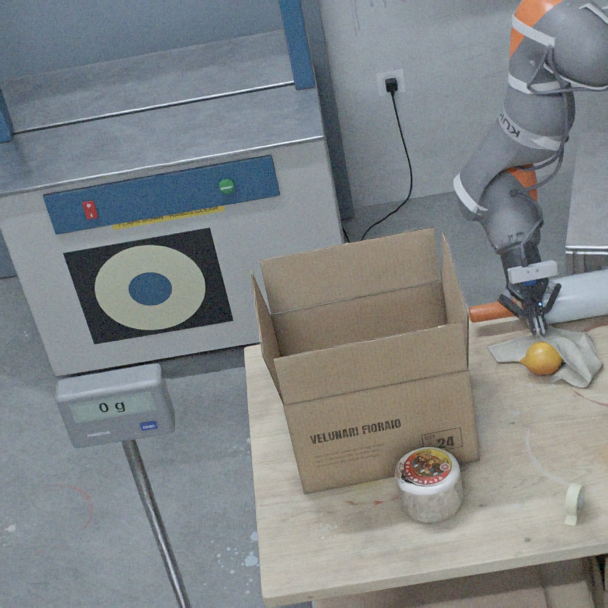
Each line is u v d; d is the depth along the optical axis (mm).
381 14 4322
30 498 4030
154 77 4084
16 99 4114
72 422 3024
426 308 2774
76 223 3871
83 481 4047
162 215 3875
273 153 3788
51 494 4029
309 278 2702
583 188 3236
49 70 4294
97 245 3938
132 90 4051
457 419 2624
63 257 3956
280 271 2687
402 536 2597
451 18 4348
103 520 3926
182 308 4095
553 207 4616
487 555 2536
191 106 3942
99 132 3918
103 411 3009
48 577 3807
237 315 4134
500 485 2650
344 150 4626
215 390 4236
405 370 2528
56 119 4001
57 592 3765
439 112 4560
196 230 3928
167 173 3795
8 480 4095
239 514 3867
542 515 2583
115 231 3912
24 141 3944
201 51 4149
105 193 3815
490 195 2852
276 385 2534
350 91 4486
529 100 2694
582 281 2891
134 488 3996
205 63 4097
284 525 2660
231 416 4146
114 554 3831
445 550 2559
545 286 2857
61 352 4175
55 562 3842
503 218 2855
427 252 2692
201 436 4105
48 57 4266
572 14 2568
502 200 2853
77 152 3863
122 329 4134
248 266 4023
